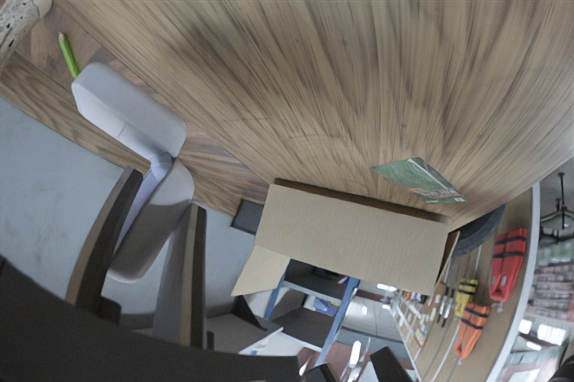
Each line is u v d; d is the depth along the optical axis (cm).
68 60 13.4
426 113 11.9
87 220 36.0
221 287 89.6
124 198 6.2
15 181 17.9
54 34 9.3
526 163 10.0
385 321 782.4
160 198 7.7
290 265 166.8
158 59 14.4
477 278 154.7
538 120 6.5
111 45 12.6
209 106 20.9
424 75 9.2
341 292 160.9
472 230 80.7
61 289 28.1
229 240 89.7
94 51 13.3
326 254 32.8
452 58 7.3
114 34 11.1
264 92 16.2
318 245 33.5
